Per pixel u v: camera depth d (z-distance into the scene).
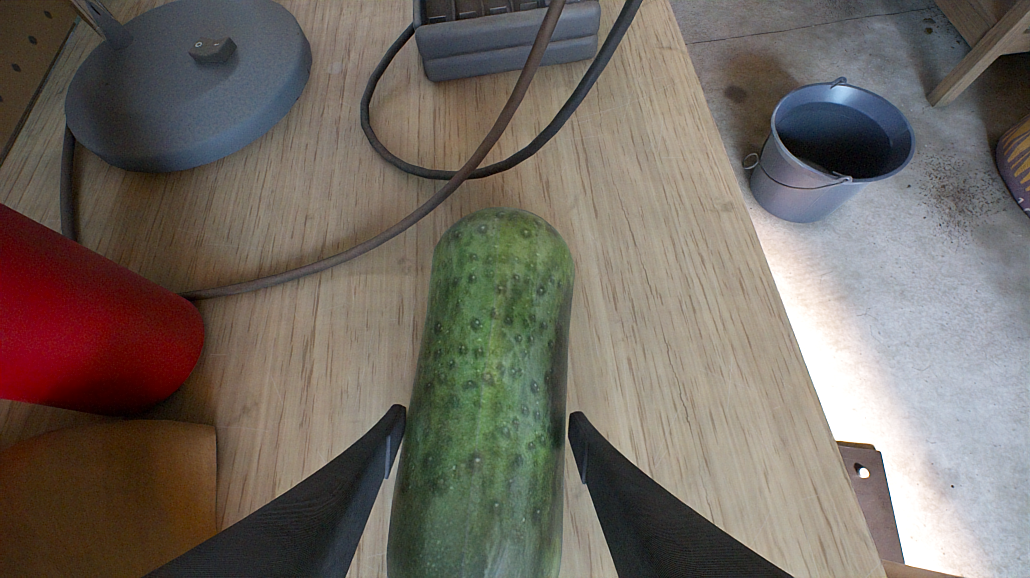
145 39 0.257
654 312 0.186
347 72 0.266
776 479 0.156
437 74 0.246
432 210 0.197
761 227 1.192
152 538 0.146
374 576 0.153
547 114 0.239
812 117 1.162
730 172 0.214
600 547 0.151
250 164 0.240
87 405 0.159
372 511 0.161
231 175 0.237
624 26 0.140
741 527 0.151
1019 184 1.148
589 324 0.186
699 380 0.173
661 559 0.075
